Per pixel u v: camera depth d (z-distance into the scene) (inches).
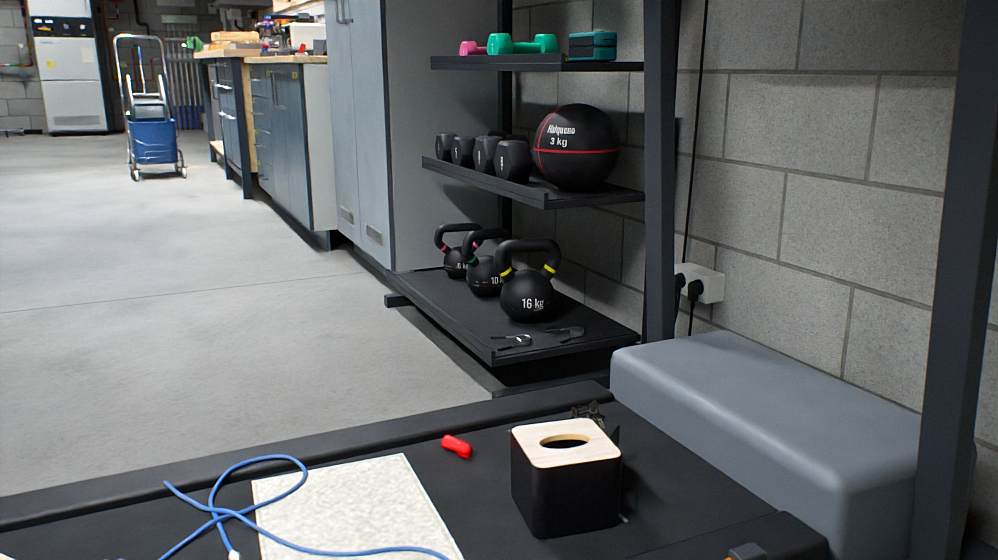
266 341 93.57
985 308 41.57
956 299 41.91
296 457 52.89
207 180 222.75
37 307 106.67
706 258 75.23
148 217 168.99
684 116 75.82
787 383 57.43
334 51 124.21
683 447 55.20
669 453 54.35
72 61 347.48
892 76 54.90
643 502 48.29
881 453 47.18
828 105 60.13
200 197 194.41
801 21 61.60
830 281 61.87
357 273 124.01
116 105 381.58
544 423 48.58
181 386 80.56
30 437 69.71
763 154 66.88
